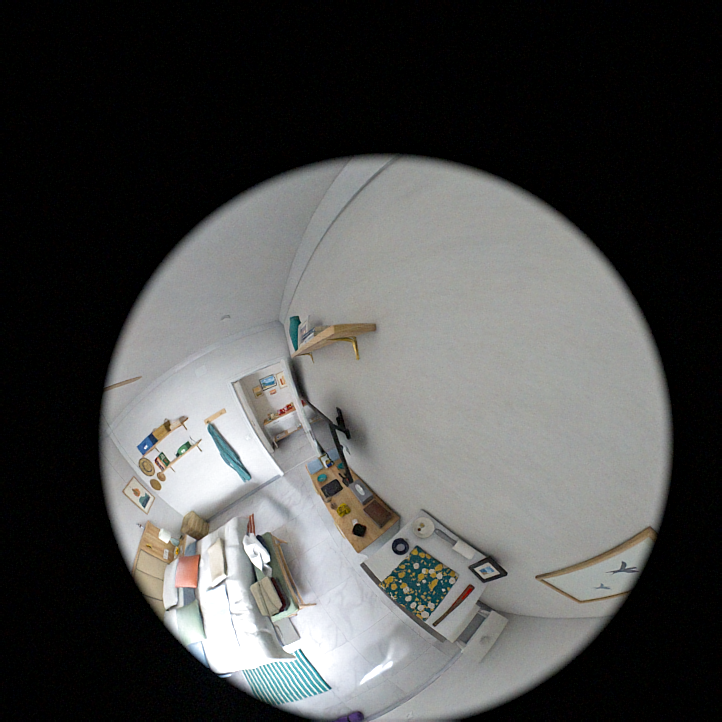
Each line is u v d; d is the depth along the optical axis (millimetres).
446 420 358
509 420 226
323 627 619
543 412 161
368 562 483
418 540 552
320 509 1894
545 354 117
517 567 301
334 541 1511
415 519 639
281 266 333
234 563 610
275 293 611
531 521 236
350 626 673
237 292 331
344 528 961
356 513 1067
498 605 495
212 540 690
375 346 413
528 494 233
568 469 139
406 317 280
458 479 414
